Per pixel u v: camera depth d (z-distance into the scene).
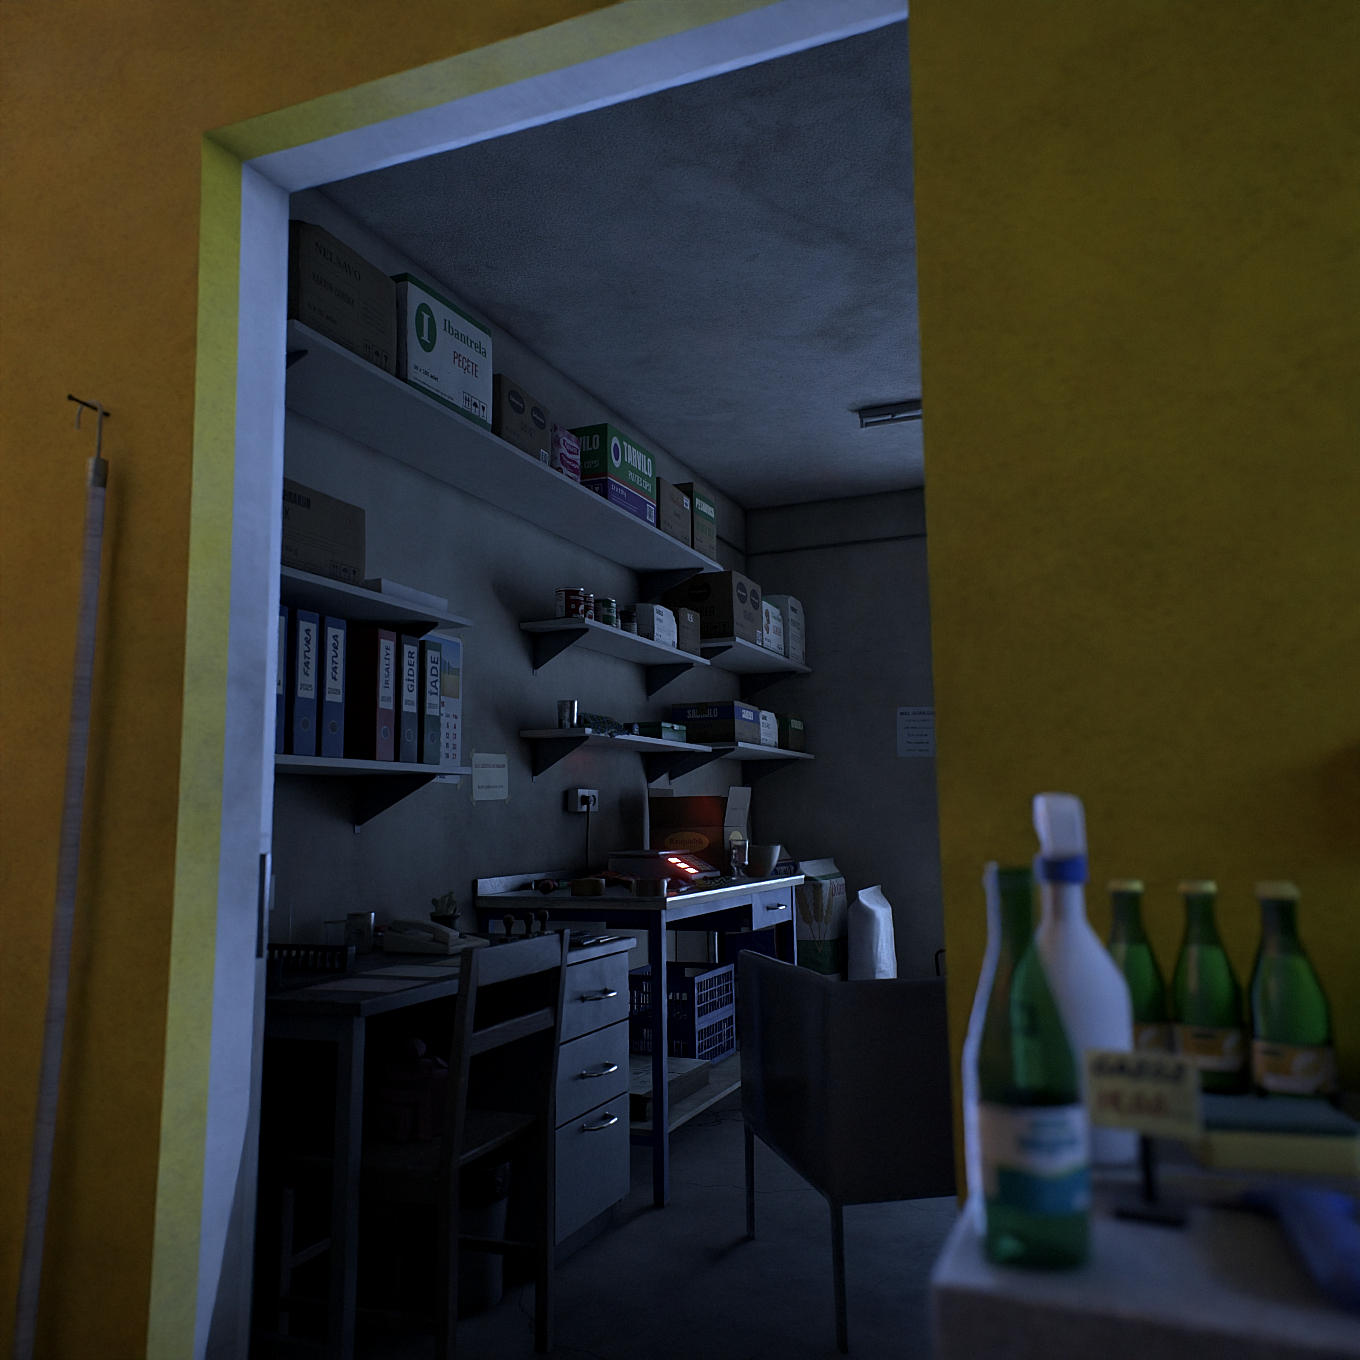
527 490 3.611
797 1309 2.540
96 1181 1.494
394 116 1.602
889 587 5.832
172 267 1.633
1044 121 1.174
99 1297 1.470
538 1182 2.400
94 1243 1.483
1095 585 1.102
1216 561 1.064
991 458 1.155
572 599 3.861
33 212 1.757
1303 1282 0.571
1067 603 1.110
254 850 1.636
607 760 4.438
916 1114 2.407
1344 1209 0.654
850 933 5.195
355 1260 2.085
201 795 1.553
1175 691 1.064
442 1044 2.878
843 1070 2.387
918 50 1.235
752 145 2.870
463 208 3.142
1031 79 1.184
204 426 1.601
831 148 2.889
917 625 5.754
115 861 1.547
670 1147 3.787
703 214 3.186
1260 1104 0.785
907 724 5.716
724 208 3.157
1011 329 1.162
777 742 5.477
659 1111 3.240
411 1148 2.216
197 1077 1.521
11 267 1.762
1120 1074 0.674
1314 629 1.027
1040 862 0.808
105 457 1.642
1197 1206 0.678
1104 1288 0.562
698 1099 3.597
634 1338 2.411
